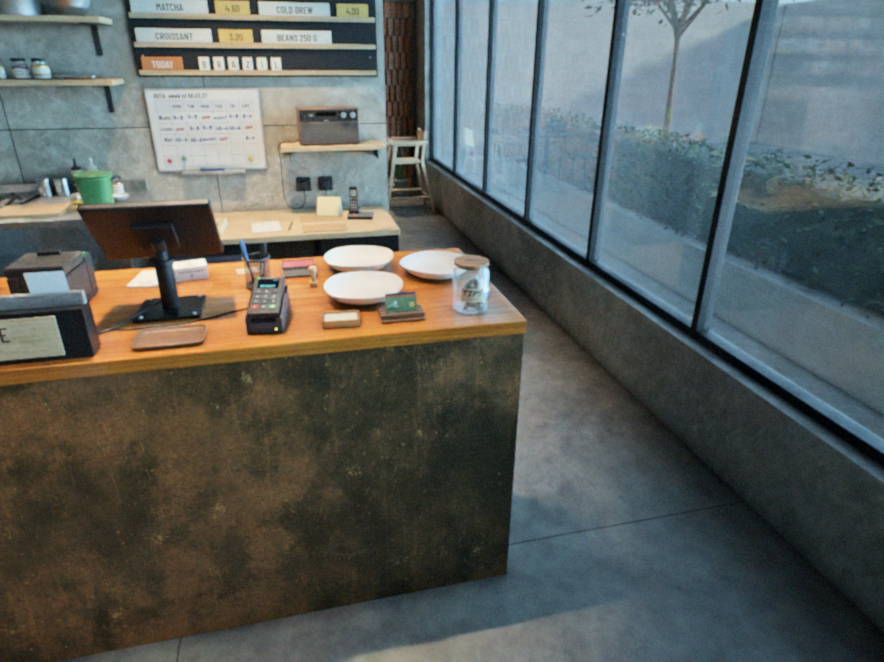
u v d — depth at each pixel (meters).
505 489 1.875
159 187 3.431
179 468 1.572
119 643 1.757
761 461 2.271
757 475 2.299
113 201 2.986
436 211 6.830
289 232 3.175
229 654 1.754
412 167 7.802
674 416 2.789
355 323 1.570
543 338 3.748
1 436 1.424
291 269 1.983
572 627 1.845
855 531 1.899
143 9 3.054
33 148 3.205
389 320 1.602
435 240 5.745
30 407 1.413
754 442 2.298
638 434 2.796
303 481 1.682
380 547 1.849
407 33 7.125
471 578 1.999
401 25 7.073
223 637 1.805
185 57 3.188
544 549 2.137
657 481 2.485
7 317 1.332
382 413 1.653
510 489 1.880
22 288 1.576
